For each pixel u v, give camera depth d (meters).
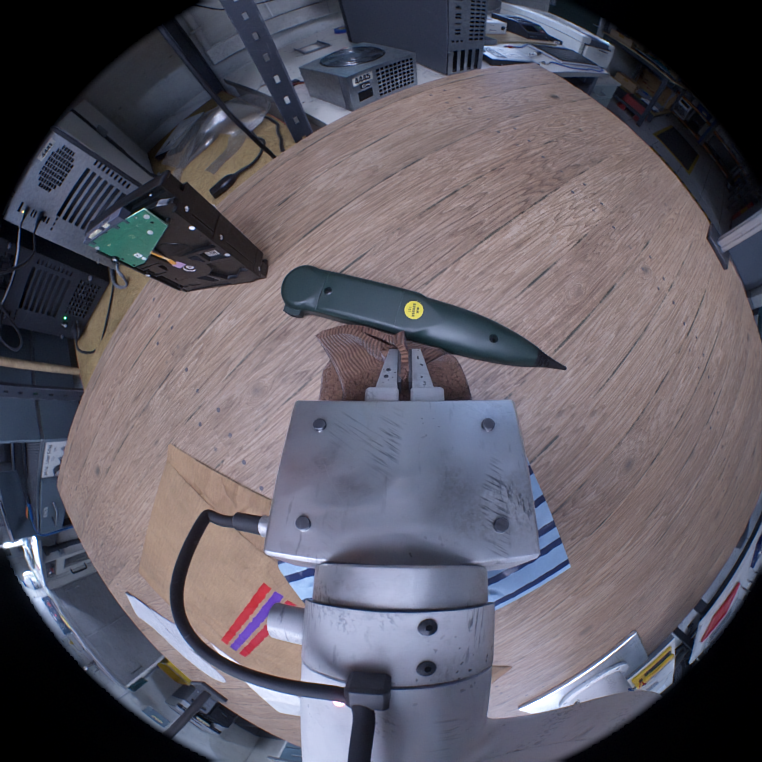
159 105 0.356
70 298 0.338
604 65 0.380
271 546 0.099
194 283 0.230
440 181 0.235
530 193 0.226
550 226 0.223
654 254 0.210
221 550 0.229
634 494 0.200
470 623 0.069
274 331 0.238
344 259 0.237
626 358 0.210
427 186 0.235
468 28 0.207
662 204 0.210
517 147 0.231
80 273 0.328
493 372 0.221
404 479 0.116
